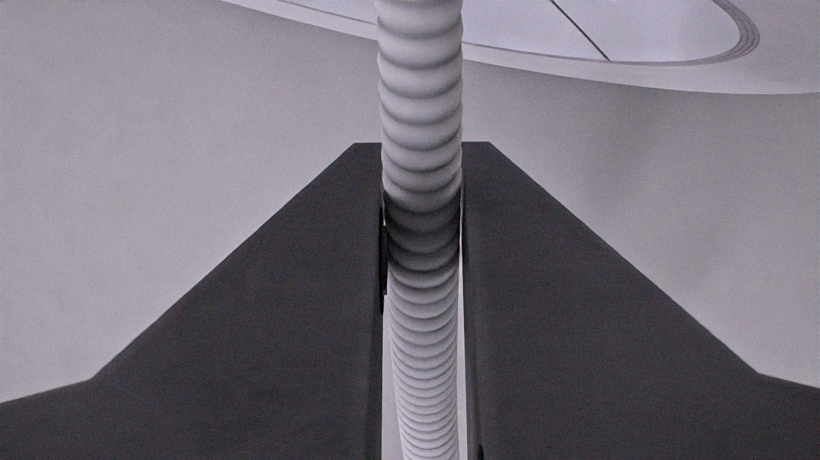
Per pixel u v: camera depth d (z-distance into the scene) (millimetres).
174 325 101
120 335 215
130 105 215
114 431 88
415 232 124
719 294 217
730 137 218
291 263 110
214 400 92
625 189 217
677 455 85
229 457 86
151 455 86
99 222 215
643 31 185
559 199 217
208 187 215
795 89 179
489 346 98
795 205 218
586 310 102
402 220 123
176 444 87
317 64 216
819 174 218
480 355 96
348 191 122
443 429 160
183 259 215
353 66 216
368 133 216
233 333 100
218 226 215
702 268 217
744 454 85
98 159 215
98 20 216
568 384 93
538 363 95
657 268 217
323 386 93
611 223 217
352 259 110
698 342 98
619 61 188
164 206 215
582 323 100
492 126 217
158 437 88
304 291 105
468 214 117
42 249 215
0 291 214
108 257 215
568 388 92
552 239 113
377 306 113
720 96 218
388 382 215
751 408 90
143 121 215
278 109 216
